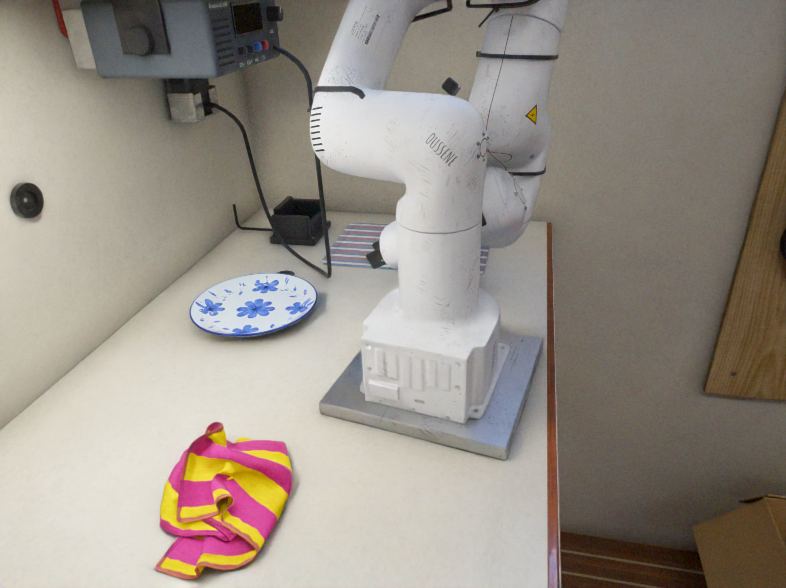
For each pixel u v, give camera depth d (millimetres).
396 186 1072
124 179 753
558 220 1035
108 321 744
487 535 464
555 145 976
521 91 594
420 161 491
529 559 444
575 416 1228
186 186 891
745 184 940
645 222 1003
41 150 622
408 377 554
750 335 1043
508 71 595
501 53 599
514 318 749
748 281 998
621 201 995
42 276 636
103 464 548
